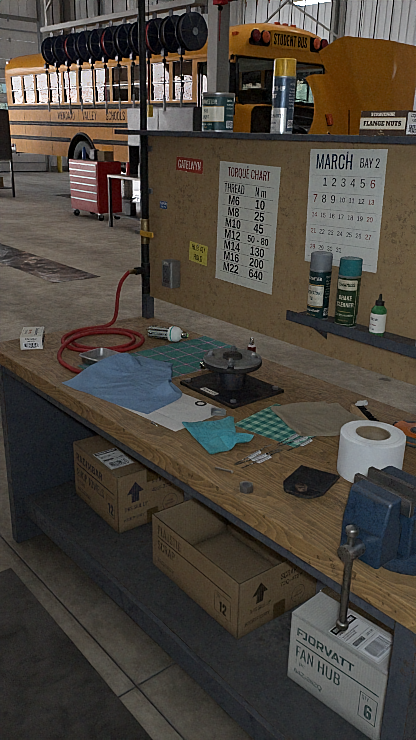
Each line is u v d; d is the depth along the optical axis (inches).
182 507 91.49
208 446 67.57
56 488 109.48
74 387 82.90
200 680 74.80
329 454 67.17
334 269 80.44
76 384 83.77
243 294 94.06
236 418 75.07
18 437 103.41
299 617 69.27
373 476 49.93
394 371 76.77
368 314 77.92
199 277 100.97
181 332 100.54
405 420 73.11
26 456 105.31
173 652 78.34
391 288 74.72
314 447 68.58
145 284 109.32
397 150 70.61
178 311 249.82
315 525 55.03
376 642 66.05
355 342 80.28
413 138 63.34
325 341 83.97
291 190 83.12
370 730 65.55
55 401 87.02
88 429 111.63
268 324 91.38
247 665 74.29
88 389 82.35
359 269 75.01
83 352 92.07
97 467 99.03
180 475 65.19
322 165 78.57
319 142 78.26
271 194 85.85
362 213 75.61
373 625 68.39
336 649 66.37
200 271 100.48
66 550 97.17
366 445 59.94
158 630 80.12
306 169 80.59
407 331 74.28
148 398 79.97
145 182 103.73
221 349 84.99
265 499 58.72
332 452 67.60
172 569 86.98
